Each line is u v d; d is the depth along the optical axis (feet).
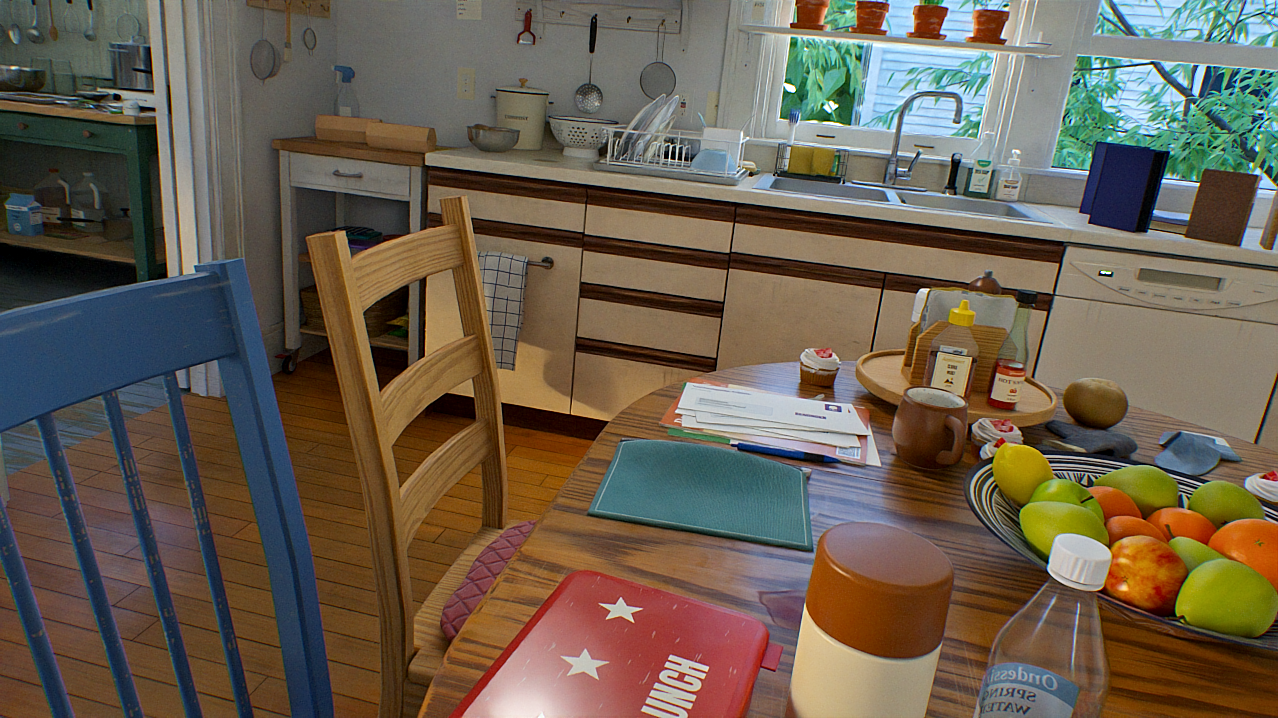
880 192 9.371
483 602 2.469
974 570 2.884
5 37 14.483
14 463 8.005
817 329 8.476
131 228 13.589
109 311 2.278
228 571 6.679
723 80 9.979
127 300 2.328
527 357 9.305
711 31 9.955
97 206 14.017
